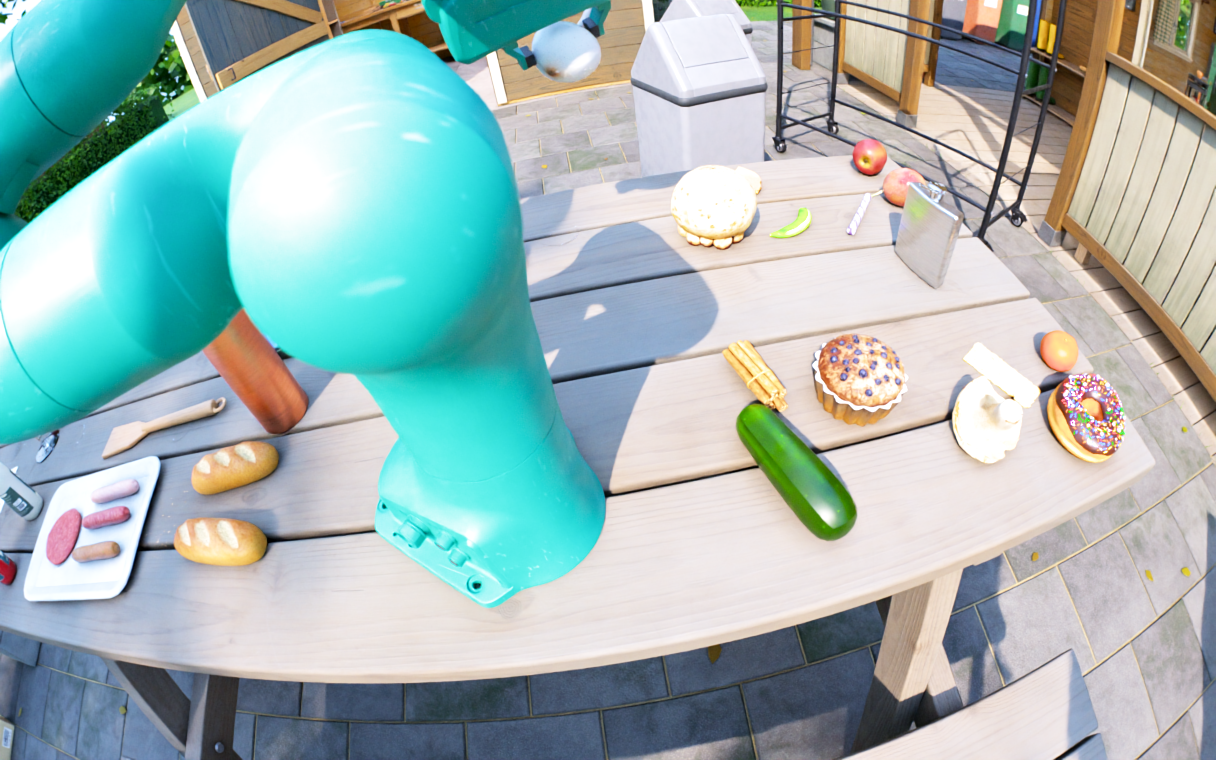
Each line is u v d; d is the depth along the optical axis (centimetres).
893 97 269.5
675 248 70.1
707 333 58.3
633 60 344.7
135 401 68.9
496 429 29.4
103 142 448.3
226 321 22.4
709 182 62.6
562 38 42.3
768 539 41.3
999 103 304.3
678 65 143.3
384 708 99.7
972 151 241.6
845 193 76.4
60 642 38.6
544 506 36.8
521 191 250.8
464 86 15.4
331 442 55.1
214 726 64.1
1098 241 146.6
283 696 101.6
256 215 11.5
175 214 17.3
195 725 61.3
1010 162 231.6
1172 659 64.7
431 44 545.7
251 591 43.2
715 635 37.0
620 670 101.9
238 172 12.3
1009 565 98.9
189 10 180.5
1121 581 84.7
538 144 291.9
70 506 53.1
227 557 43.2
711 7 208.9
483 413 28.0
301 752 92.1
